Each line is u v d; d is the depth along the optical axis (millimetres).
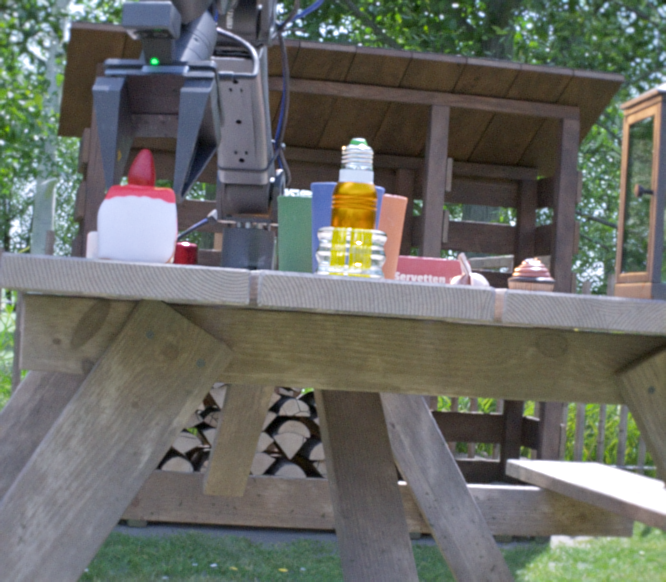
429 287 1290
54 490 1424
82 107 5433
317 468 5354
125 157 1434
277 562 4567
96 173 5136
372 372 1507
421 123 5568
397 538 1668
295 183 5740
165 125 1454
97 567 4204
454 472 2968
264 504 2935
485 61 5224
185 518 2909
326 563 4651
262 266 1995
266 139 1917
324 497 2955
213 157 5687
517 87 5347
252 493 2931
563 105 5431
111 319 1463
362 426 1802
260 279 1267
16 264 1231
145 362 1438
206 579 4186
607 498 2702
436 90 5364
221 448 2734
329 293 1275
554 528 3036
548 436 5414
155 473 2899
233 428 2686
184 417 1445
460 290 1295
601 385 1548
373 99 5316
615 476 3038
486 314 1299
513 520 3021
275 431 5383
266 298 1266
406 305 1287
